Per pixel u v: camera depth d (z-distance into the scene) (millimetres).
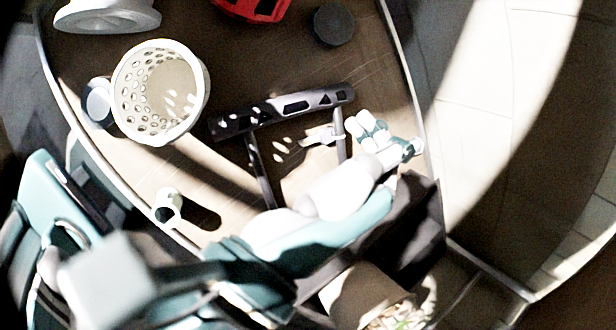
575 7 126
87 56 125
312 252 109
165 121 210
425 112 595
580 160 252
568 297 215
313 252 109
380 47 369
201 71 159
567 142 266
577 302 163
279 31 273
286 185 372
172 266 53
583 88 190
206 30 220
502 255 662
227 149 297
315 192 125
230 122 255
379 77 393
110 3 69
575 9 129
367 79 381
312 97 305
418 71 510
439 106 532
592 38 131
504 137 408
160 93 211
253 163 306
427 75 494
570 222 323
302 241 108
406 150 154
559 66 212
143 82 175
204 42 225
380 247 604
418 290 833
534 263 507
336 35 296
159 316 60
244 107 268
